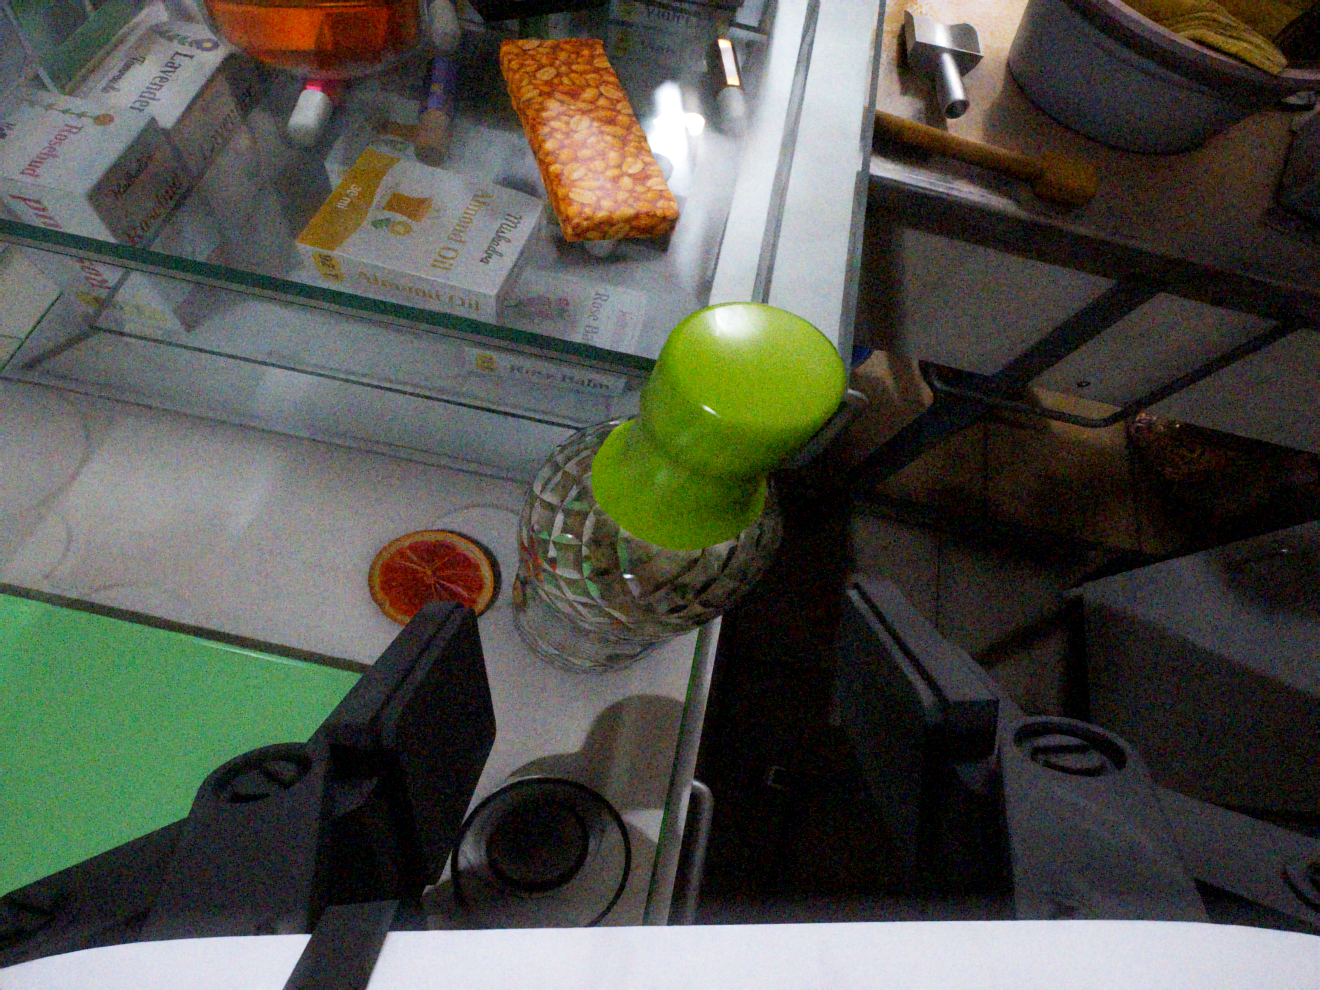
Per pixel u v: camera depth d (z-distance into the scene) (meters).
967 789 0.071
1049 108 0.644
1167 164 0.654
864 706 0.102
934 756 0.078
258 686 0.316
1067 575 1.490
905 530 1.472
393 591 0.349
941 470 1.283
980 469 1.298
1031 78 0.642
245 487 0.365
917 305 0.760
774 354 0.125
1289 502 1.382
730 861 1.155
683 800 0.354
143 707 0.305
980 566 1.465
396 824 0.083
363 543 0.363
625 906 0.313
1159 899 0.050
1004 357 0.819
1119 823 0.058
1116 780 0.063
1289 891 0.055
